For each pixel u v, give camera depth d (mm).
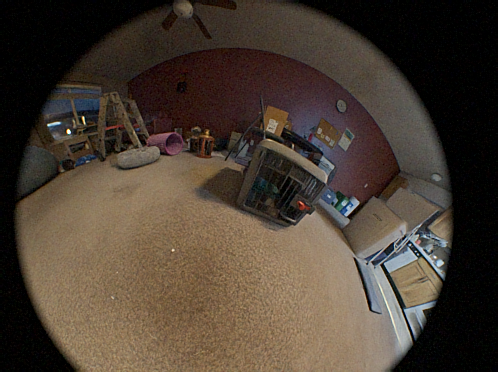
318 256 320
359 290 181
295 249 319
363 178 1001
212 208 359
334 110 582
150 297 111
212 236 274
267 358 64
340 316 112
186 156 815
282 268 250
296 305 165
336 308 140
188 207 328
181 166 590
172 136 731
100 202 180
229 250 257
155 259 173
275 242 321
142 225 216
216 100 1128
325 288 205
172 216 279
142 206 261
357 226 488
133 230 192
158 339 58
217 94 1028
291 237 363
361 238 414
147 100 977
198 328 102
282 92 767
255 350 80
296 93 691
